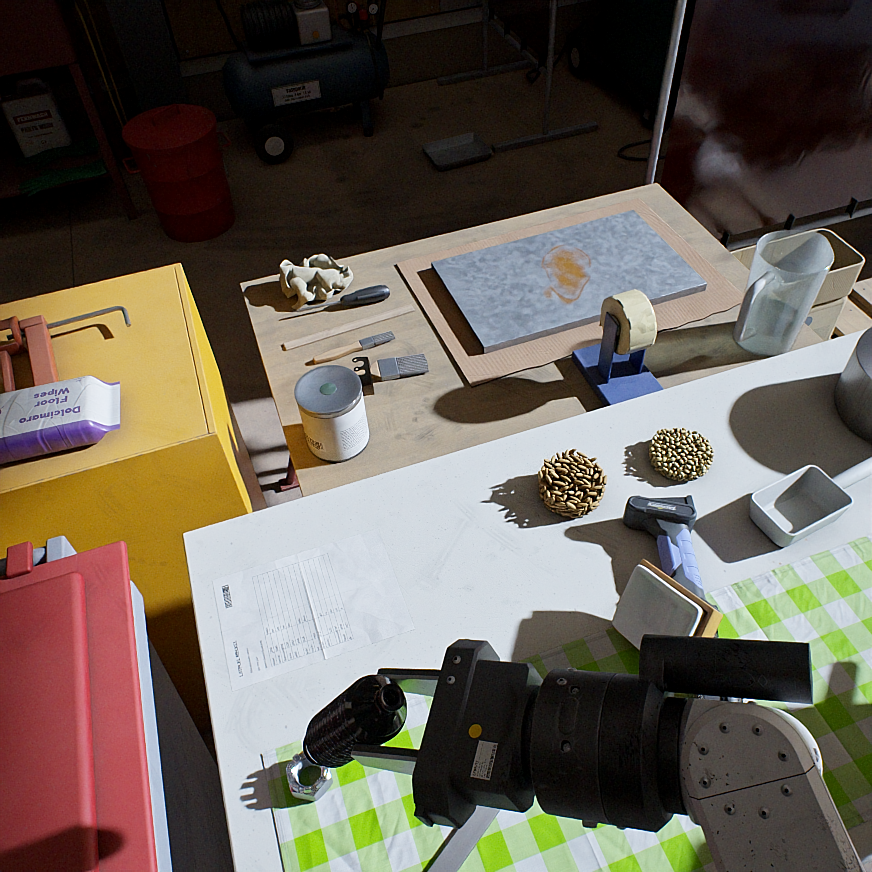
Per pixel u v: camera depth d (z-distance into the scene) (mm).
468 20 3705
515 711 484
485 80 3826
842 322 2315
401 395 1442
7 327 1186
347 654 971
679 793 429
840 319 2324
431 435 1372
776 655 437
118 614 914
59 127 3047
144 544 1211
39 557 984
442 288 1643
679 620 901
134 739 814
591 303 1558
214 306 2729
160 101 3062
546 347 1504
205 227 2964
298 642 984
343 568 1054
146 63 2948
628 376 1418
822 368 1269
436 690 519
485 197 3121
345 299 1600
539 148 3361
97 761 801
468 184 3192
